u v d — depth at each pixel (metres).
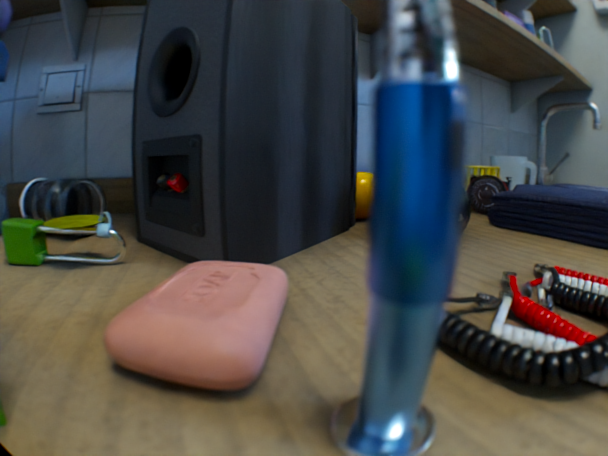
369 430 0.063
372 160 0.060
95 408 0.063
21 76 0.303
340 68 0.296
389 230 0.055
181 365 0.078
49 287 0.142
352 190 0.346
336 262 0.233
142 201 0.254
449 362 0.103
